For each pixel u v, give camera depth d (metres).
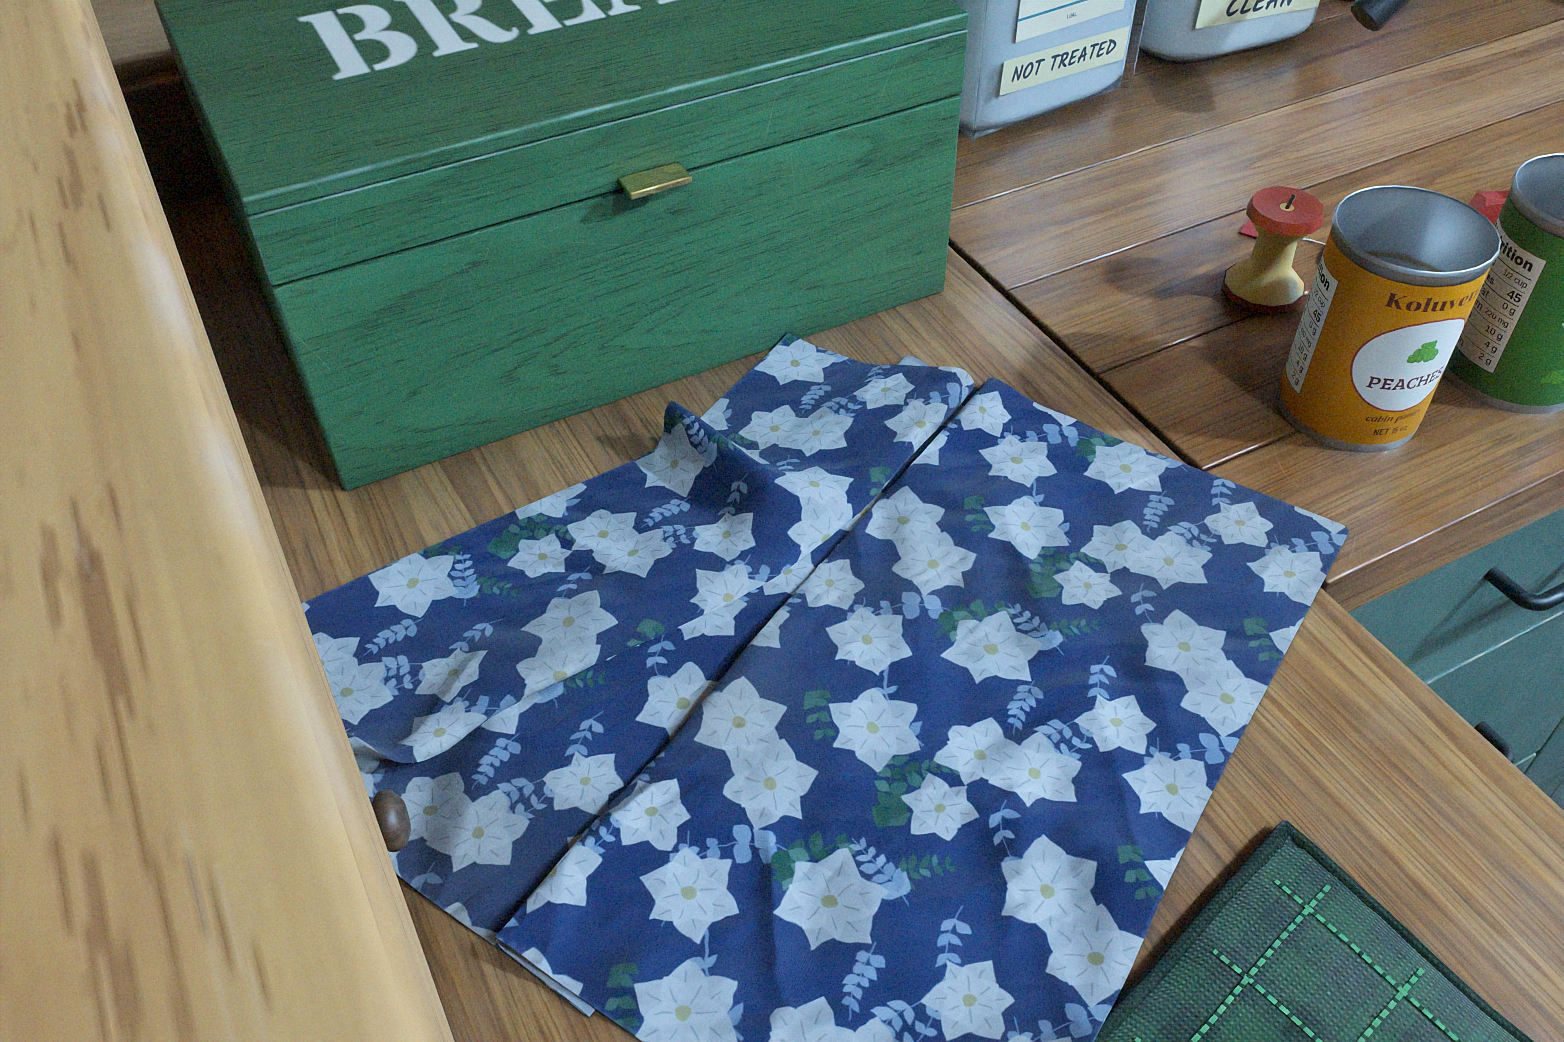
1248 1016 0.453
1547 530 0.796
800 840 0.518
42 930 0.066
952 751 0.545
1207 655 0.581
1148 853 0.509
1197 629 0.591
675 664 0.580
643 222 0.642
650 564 0.611
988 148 0.890
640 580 0.605
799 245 0.699
